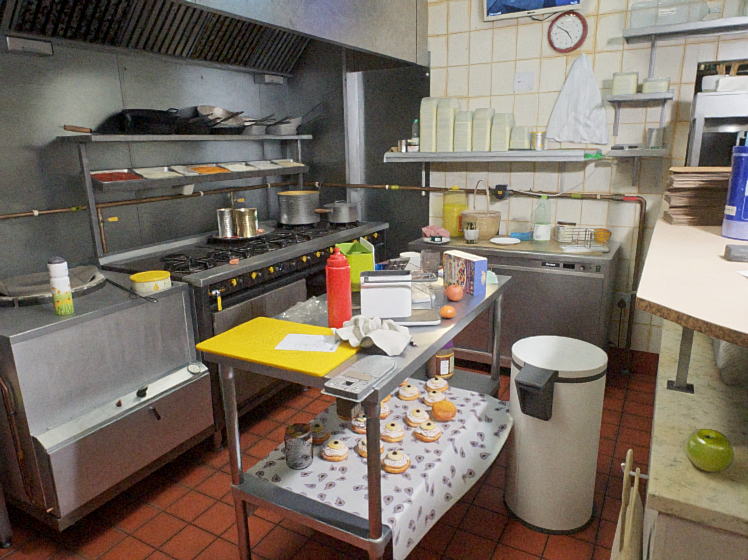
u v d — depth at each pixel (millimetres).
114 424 2017
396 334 1504
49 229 2672
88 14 2526
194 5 1917
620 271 3314
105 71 2838
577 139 3239
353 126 3968
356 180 4091
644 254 3224
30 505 1968
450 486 1818
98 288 2289
